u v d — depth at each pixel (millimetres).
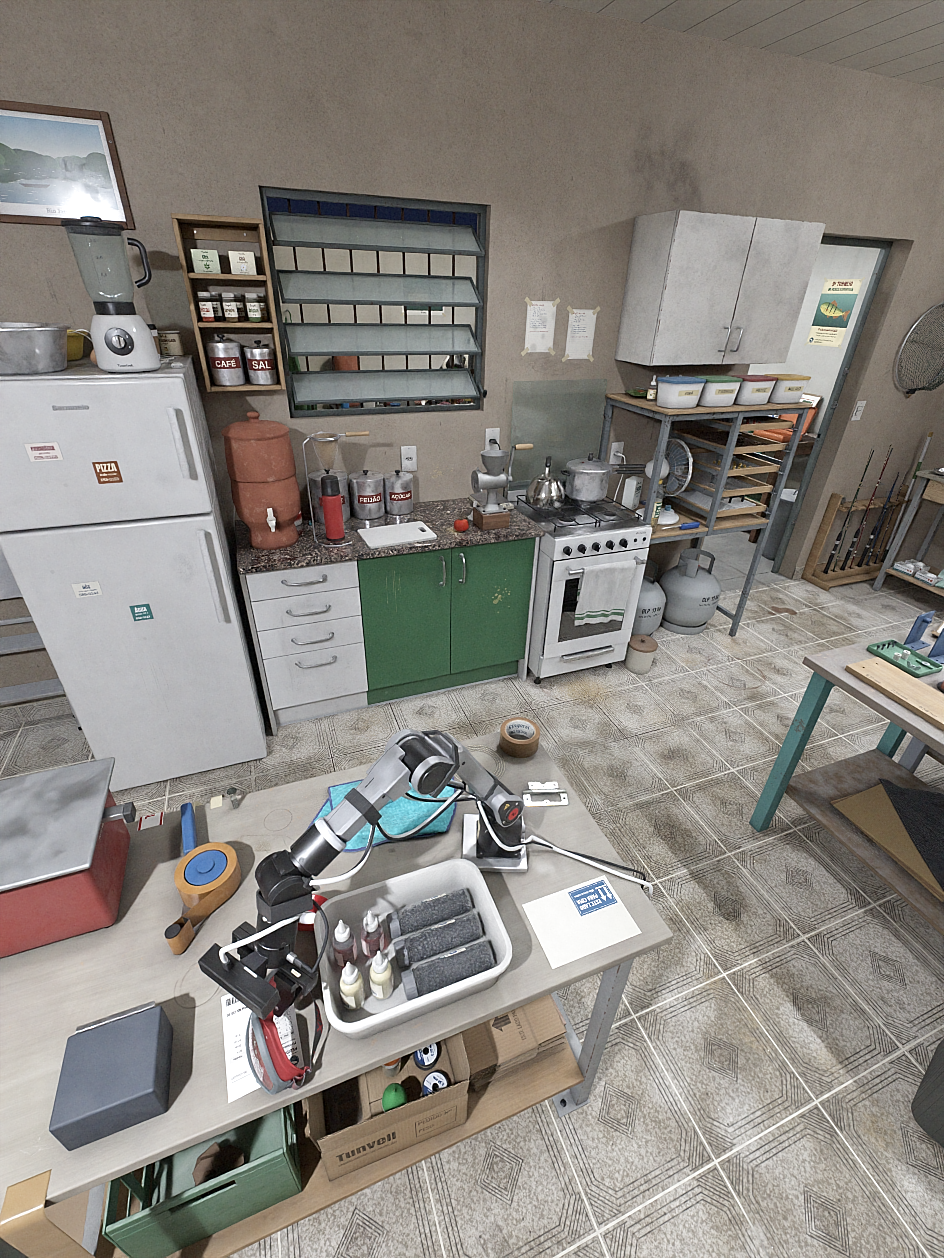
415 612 2488
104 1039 770
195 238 1955
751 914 1861
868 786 2076
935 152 2827
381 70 1921
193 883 997
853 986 1672
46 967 919
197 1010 870
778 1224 1237
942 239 3105
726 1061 1500
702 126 2375
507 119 2118
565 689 2901
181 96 1781
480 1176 1293
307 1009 875
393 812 1205
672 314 2428
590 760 2461
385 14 1856
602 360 2737
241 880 1062
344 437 2479
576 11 2032
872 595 3925
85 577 1765
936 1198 1279
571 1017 1582
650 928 1000
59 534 1680
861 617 3643
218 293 2064
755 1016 1597
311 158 1969
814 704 1820
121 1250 978
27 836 897
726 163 2486
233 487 2091
